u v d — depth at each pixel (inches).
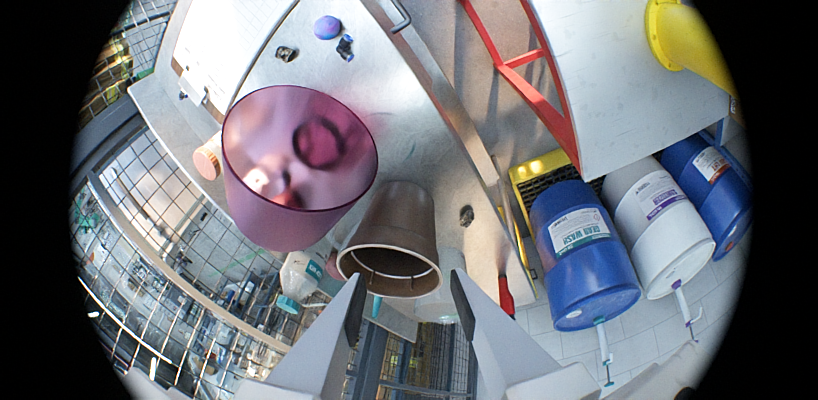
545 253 42.81
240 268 127.82
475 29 35.60
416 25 36.62
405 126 13.86
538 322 49.54
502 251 20.56
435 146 14.52
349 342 2.47
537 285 57.00
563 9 6.95
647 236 28.64
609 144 10.88
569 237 37.78
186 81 11.46
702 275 23.39
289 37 10.49
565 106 11.23
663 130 8.99
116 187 19.31
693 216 20.71
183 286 11.98
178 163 13.67
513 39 35.44
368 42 10.67
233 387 56.53
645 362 24.18
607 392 25.98
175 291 188.85
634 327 31.78
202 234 108.66
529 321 51.24
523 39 34.98
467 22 34.93
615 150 11.01
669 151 33.01
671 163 32.61
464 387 47.17
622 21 6.13
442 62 41.03
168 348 156.46
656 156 38.02
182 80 11.31
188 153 14.67
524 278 23.39
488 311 2.51
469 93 44.51
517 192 52.11
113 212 7.56
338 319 2.46
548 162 47.83
